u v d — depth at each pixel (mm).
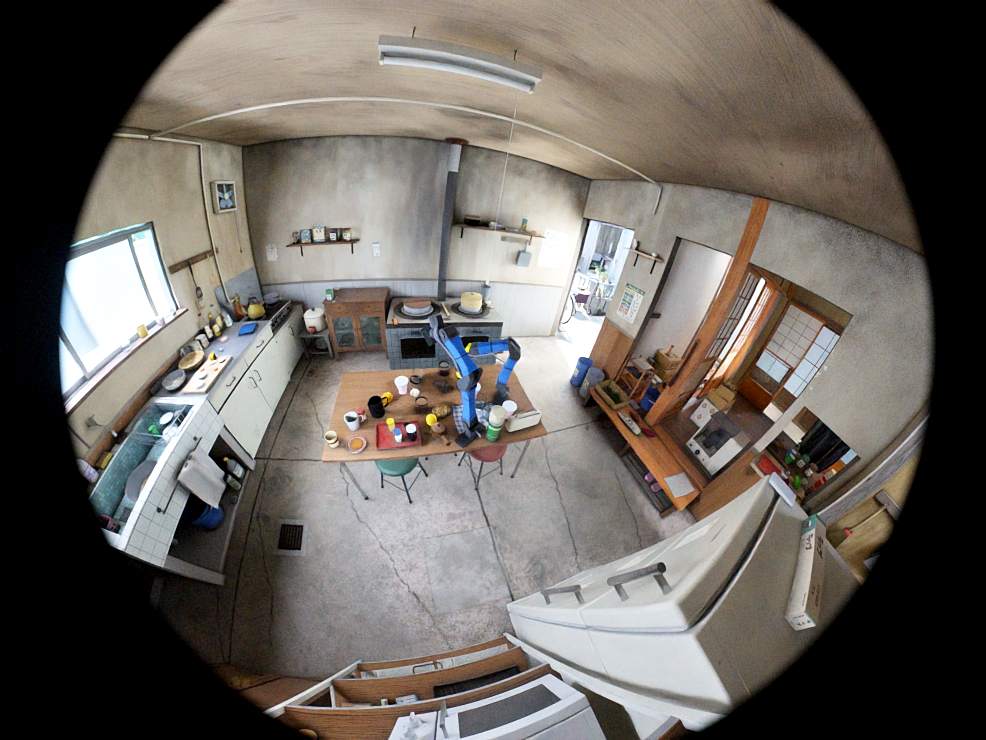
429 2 285
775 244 912
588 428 2311
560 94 810
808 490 714
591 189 2650
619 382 2613
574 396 2729
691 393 2122
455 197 2346
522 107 1043
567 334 4130
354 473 1492
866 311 413
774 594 127
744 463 1120
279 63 388
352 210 2058
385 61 445
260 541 817
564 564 1172
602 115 914
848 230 438
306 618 579
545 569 1141
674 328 2689
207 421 811
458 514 1419
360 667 436
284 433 1560
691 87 428
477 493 1585
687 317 2672
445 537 1259
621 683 175
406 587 928
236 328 1442
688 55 297
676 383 1795
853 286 473
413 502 1427
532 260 3080
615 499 1625
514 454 1944
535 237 2903
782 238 857
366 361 2636
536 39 446
